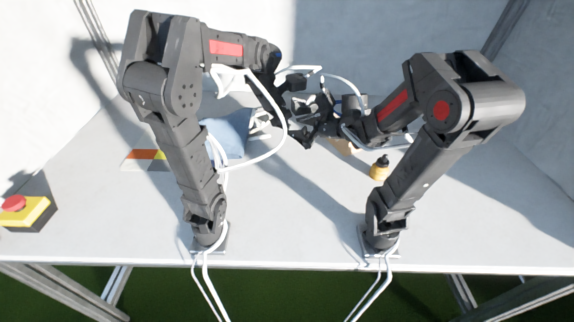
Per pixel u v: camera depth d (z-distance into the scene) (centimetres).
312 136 63.2
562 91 70.9
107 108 97.0
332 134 62.2
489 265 53.6
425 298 119.6
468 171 74.9
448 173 74.1
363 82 105.5
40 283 67.5
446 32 91.3
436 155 32.7
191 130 35.0
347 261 53.7
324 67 101.1
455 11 86.5
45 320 109.9
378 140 50.0
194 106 31.7
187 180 40.8
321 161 76.9
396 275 127.4
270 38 93.5
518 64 84.3
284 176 71.9
